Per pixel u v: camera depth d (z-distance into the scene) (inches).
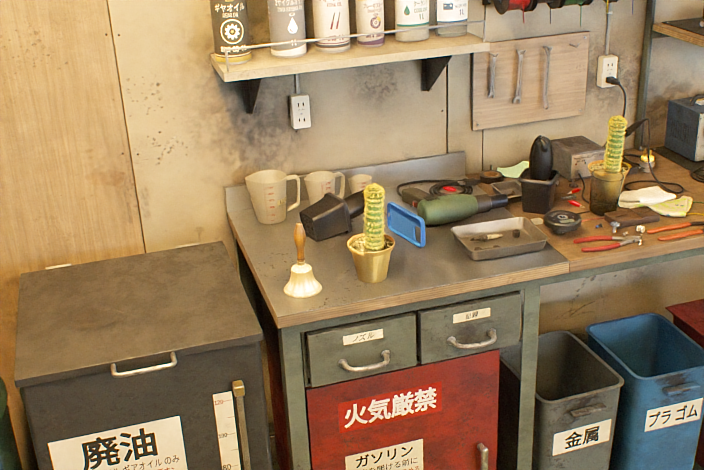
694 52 104.66
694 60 105.09
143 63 86.46
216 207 94.43
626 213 88.43
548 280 82.13
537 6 96.46
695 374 94.47
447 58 89.13
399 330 78.77
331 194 88.20
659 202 90.78
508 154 102.52
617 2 99.13
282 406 96.75
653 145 107.54
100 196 90.24
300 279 76.84
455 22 89.32
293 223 91.12
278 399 98.74
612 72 101.11
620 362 95.61
